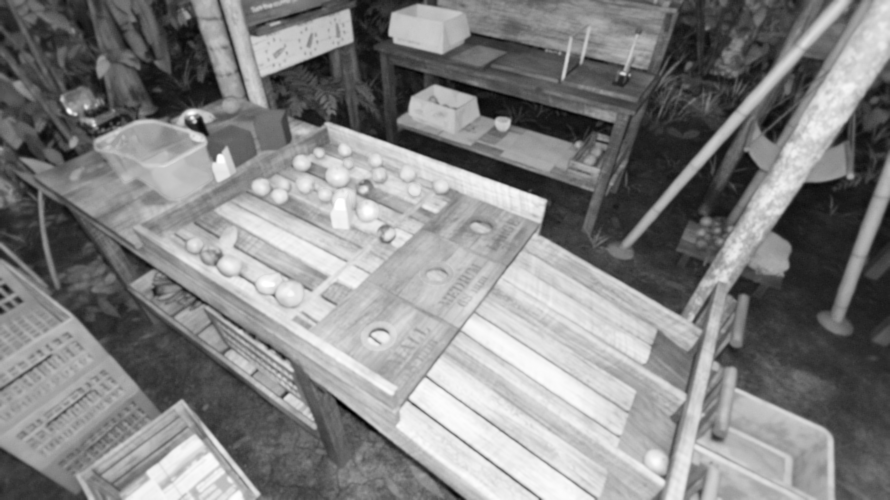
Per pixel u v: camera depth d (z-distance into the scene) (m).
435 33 2.465
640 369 1.174
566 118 3.616
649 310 1.361
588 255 2.460
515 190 1.392
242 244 1.298
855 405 1.807
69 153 2.670
